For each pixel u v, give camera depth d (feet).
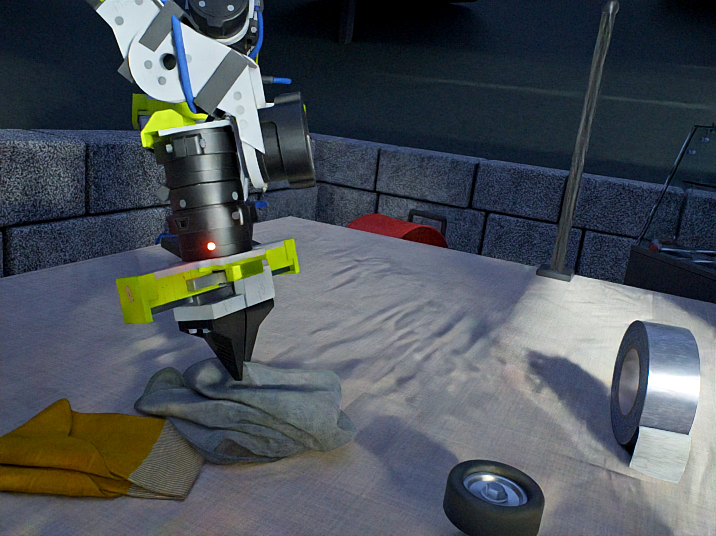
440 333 2.587
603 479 1.656
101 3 1.459
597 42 3.464
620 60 17.924
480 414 1.929
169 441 1.531
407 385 2.067
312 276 3.174
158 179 9.366
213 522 1.314
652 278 7.121
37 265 7.688
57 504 1.312
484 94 16.856
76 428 1.536
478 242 13.146
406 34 20.914
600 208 12.071
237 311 1.652
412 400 1.966
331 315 2.641
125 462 1.401
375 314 2.721
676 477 1.659
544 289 3.470
